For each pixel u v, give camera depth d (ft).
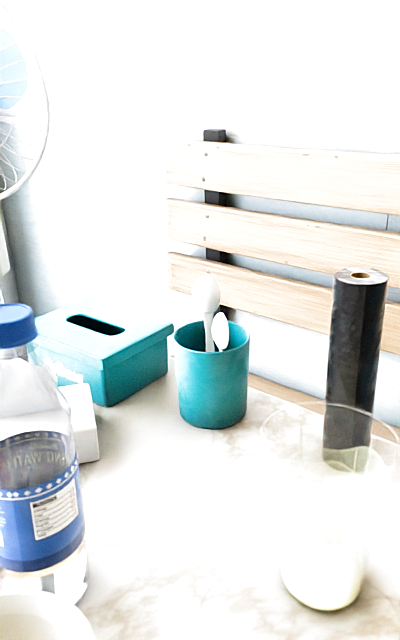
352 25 3.166
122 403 2.278
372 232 3.260
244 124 3.776
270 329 4.188
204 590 1.487
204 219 4.008
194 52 3.847
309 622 1.403
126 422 2.159
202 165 3.865
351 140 3.359
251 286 3.937
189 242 4.172
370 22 3.106
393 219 3.342
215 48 3.737
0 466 1.430
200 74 3.871
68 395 2.086
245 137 3.790
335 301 1.684
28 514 1.279
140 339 2.260
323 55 3.311
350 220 3.509
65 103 4.806
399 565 1.547
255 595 1.470
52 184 5.264
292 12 3.350
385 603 1.448
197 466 1.917
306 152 3.354
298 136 3.560
